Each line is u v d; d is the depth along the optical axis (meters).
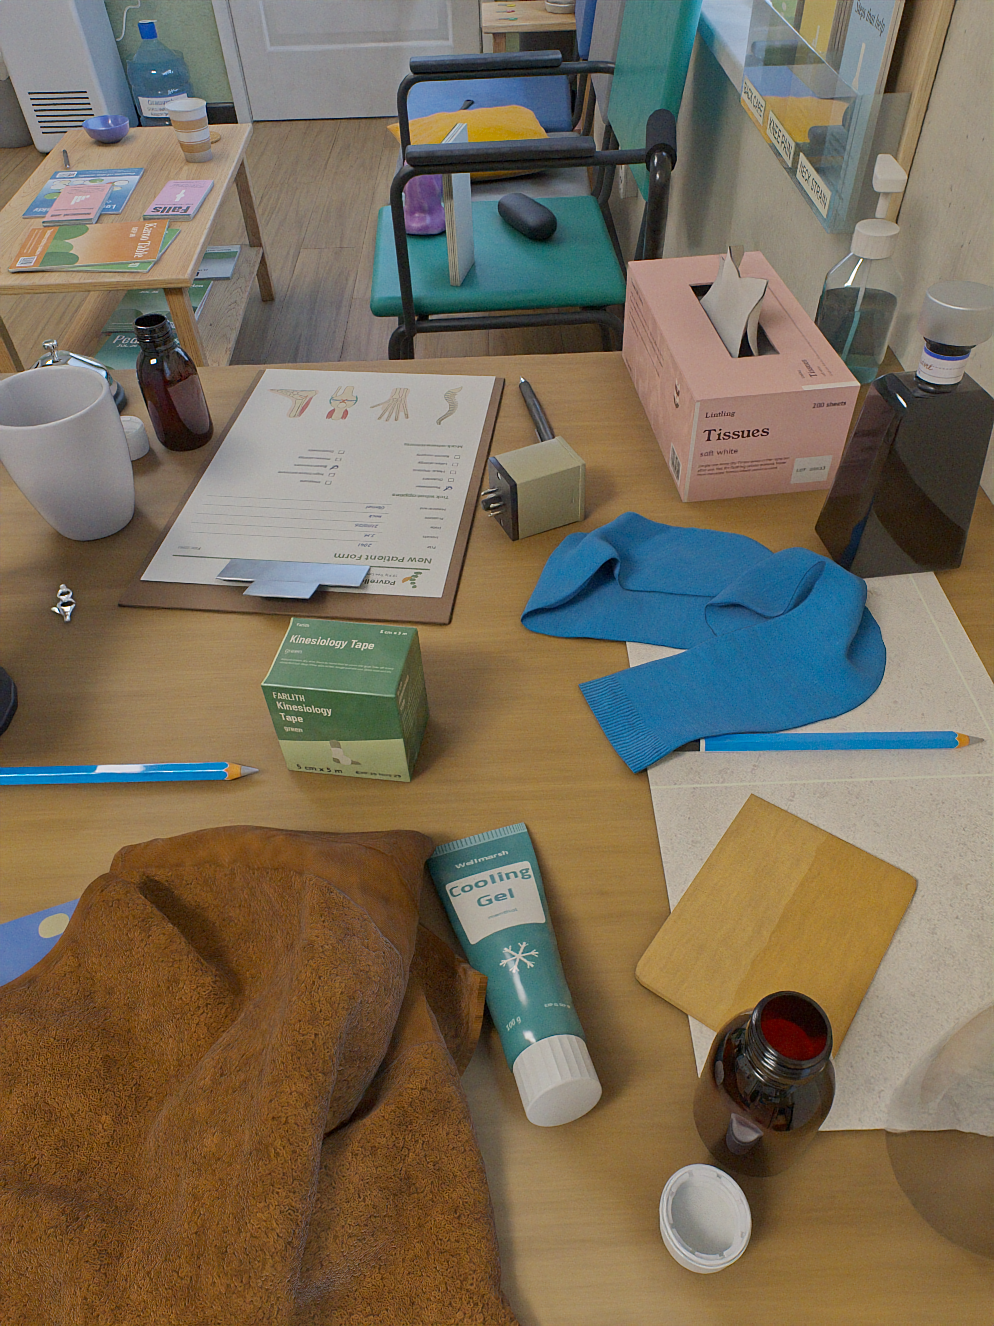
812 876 0.464
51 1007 0.423
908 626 0.594
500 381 0.823
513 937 0.422
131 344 2.131
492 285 1.526
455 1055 0.407
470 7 3.553
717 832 0.489
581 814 0.501
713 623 0.593
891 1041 0.411
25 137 3.628
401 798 0.512
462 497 0.702
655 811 0.499
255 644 0.600
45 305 2.663
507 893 0.451
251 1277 0.322
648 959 0.436
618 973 0.438
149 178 2.120
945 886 0.464
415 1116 0.364
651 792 0.508
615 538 0.643
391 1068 0.385
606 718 0.545
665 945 0.441
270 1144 0.337
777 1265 0.355
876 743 0.518
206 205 1.997
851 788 0.507
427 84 2.489
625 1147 0.385
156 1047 0.411
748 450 0.669
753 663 0.567
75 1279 0.339
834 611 0.566
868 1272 0.353
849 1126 0.387
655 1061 0.409
